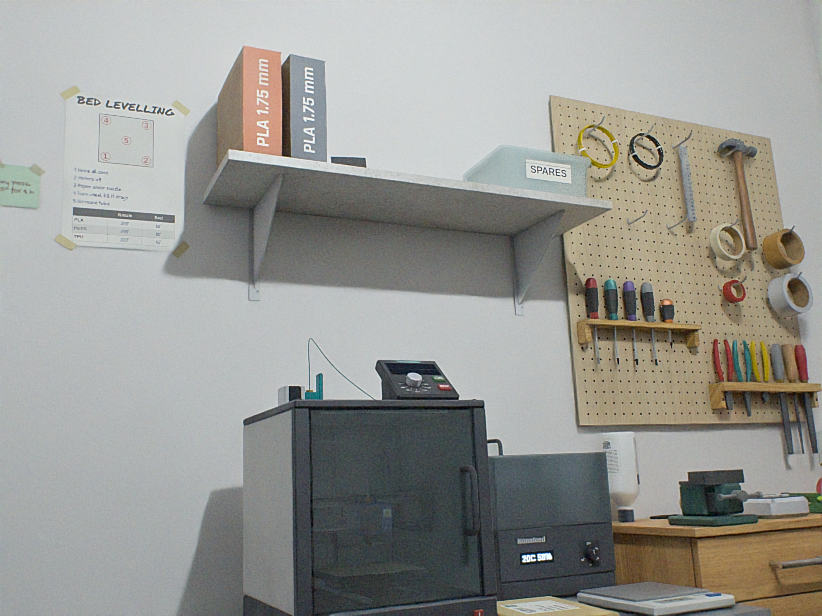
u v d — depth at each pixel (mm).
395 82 1765
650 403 1852
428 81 1804
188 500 1391
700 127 2129
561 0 2038
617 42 2092
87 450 1339
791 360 2032
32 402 1319
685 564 1445
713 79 2223
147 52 1535
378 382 1592
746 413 1976
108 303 1404
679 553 1460
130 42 1525
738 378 1955
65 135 1434
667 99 2126
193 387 1436
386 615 1067
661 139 2056
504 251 1793
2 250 1350
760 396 2009
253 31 1642
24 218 1375
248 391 1477
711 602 1272
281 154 1372
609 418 1793
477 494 1126
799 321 2160
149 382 1405
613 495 1690
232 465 1436
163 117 1520
